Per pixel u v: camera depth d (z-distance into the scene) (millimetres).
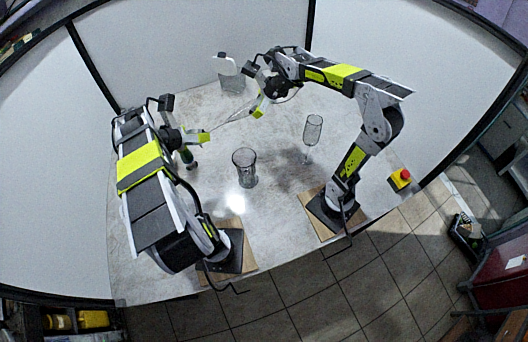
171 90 1051
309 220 642
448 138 509
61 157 466
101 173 702
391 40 582
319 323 1047
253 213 662
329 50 964
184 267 214
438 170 564
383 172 737
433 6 360
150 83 957
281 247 595
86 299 344
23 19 544
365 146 362
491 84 304
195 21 793
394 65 625
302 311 1103
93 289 413
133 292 497
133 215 186
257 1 809
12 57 222
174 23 759
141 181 220
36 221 301
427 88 528
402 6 461
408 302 1045
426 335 863
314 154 794
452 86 432
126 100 964
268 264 566
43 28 761
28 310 356
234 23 874
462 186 1547
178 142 451
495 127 1531
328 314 1077
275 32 990
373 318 1023
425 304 1008
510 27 497
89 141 658
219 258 492
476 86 352
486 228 1250
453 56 386
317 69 359
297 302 1140
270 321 1072
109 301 429
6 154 238
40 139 374
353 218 626
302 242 602
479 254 1050
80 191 532
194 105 994
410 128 665
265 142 834
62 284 307
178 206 204
